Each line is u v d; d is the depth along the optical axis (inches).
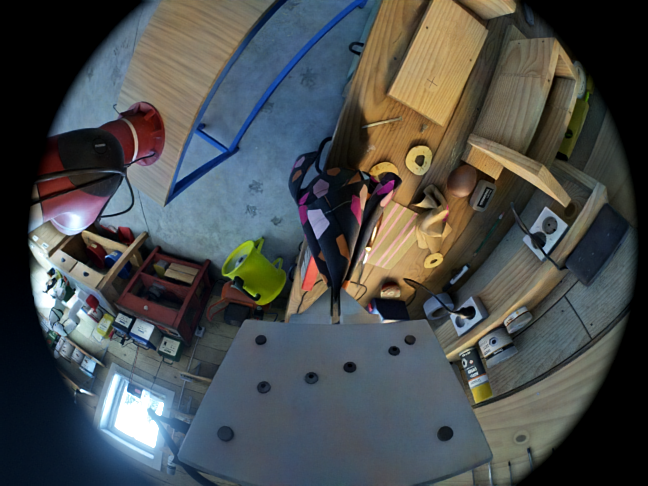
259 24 10.56
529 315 11.48
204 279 67.66
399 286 23.73
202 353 51.88
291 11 23.63
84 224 6.64
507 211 17.04
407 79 9.54
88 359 23.03
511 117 8.15
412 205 16.50
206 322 61.18
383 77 10.10
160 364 40.46
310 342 3.60
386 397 2.39
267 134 42.31
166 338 44.45
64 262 27.49
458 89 9.58
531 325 13.20
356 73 9.98
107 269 53.27
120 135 9.89
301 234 61.85
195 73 11.87
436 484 11.49
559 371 7.59
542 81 4.99
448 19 6.28
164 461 18.50
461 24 6.33
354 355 3.28
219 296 71.76
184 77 11.81
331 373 2.89
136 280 47.57
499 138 9.47
